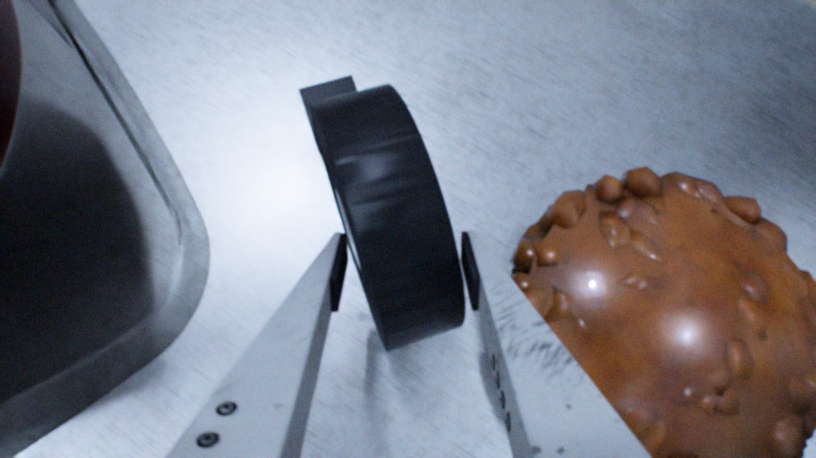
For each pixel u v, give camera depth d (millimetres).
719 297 191
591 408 99
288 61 257
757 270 200
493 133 250
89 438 202
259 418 98
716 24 276
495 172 244
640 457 89
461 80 258
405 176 150
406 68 259
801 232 241
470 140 248
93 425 204
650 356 185
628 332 188
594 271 197
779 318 194
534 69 262
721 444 183
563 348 117
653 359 185
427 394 213
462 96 256
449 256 153
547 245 206
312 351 121
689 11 277
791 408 190
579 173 246
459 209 238
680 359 184
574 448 90
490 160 246
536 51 265
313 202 236
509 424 108
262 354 115
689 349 185
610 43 269
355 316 221
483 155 246
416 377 215
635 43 269
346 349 217
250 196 235
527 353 115
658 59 267
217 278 223
